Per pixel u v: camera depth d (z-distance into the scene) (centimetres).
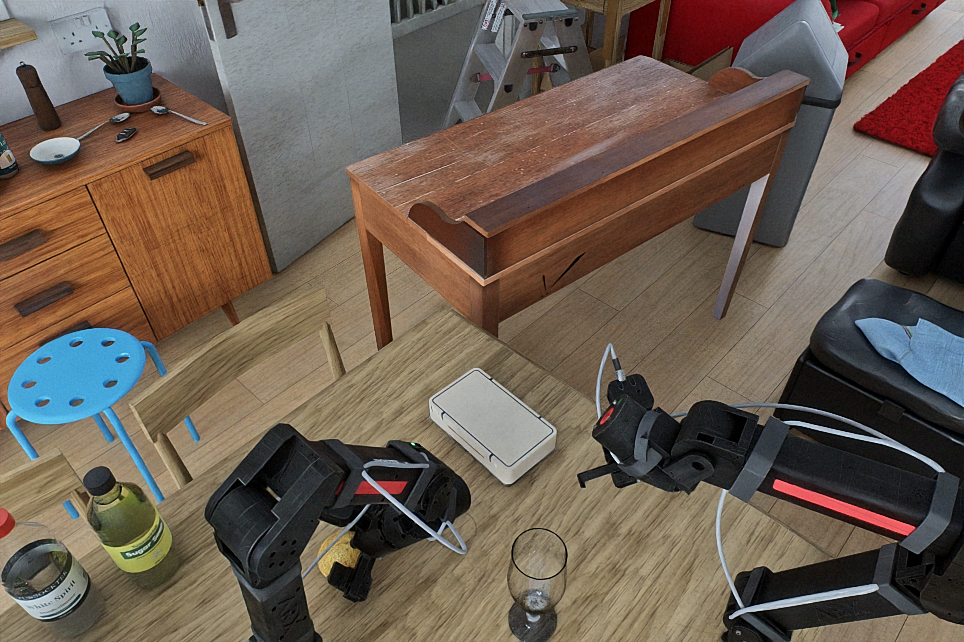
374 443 119.0
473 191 172.4
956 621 65.7
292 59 234.3
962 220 263.9
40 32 192.3
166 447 128.3
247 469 66.9
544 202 146.7
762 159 198.8
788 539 105.6
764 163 200.9
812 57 228.9
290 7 225.5
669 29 346.7
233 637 95.7
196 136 191.5
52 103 202.9
